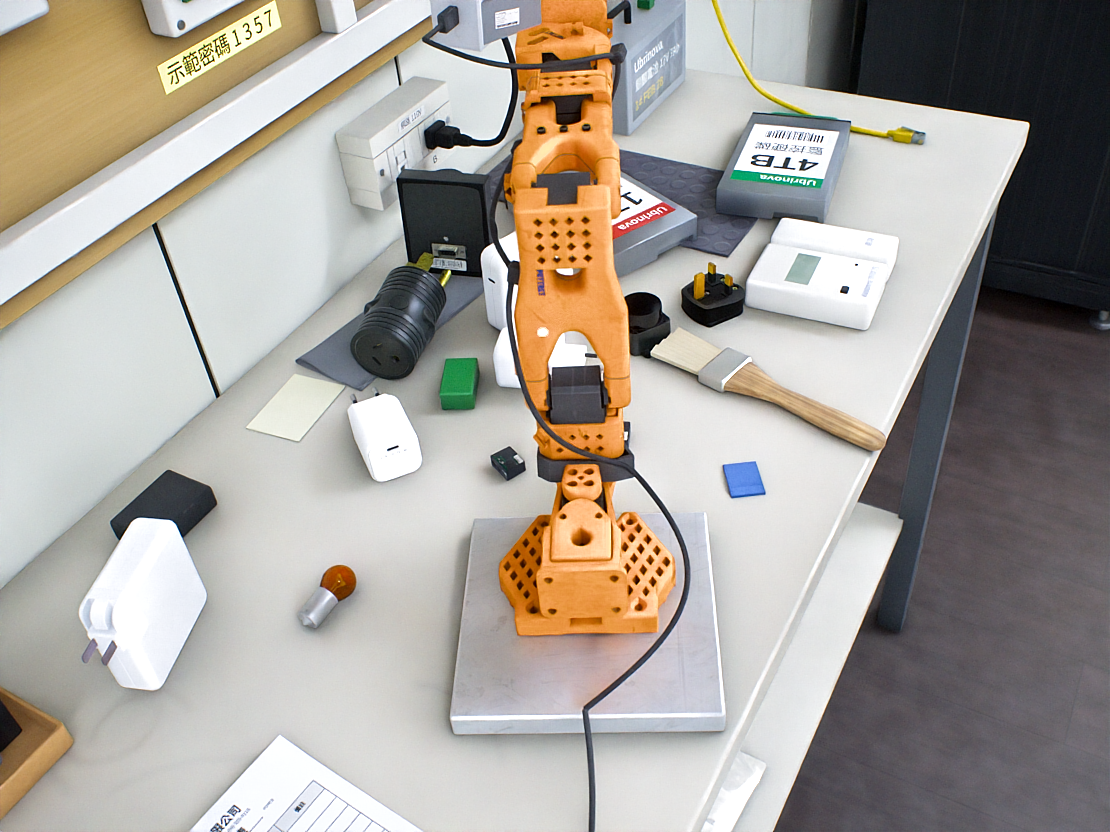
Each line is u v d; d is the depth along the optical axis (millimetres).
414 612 706
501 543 720
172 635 680
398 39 925
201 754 638
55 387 749
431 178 932
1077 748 1482
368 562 741
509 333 604
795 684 1315
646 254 971
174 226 803
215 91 763
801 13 1963
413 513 772
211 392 887
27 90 636
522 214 555
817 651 1348
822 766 1492
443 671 669
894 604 1612
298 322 960
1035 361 2089
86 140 681
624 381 628
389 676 670
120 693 675
